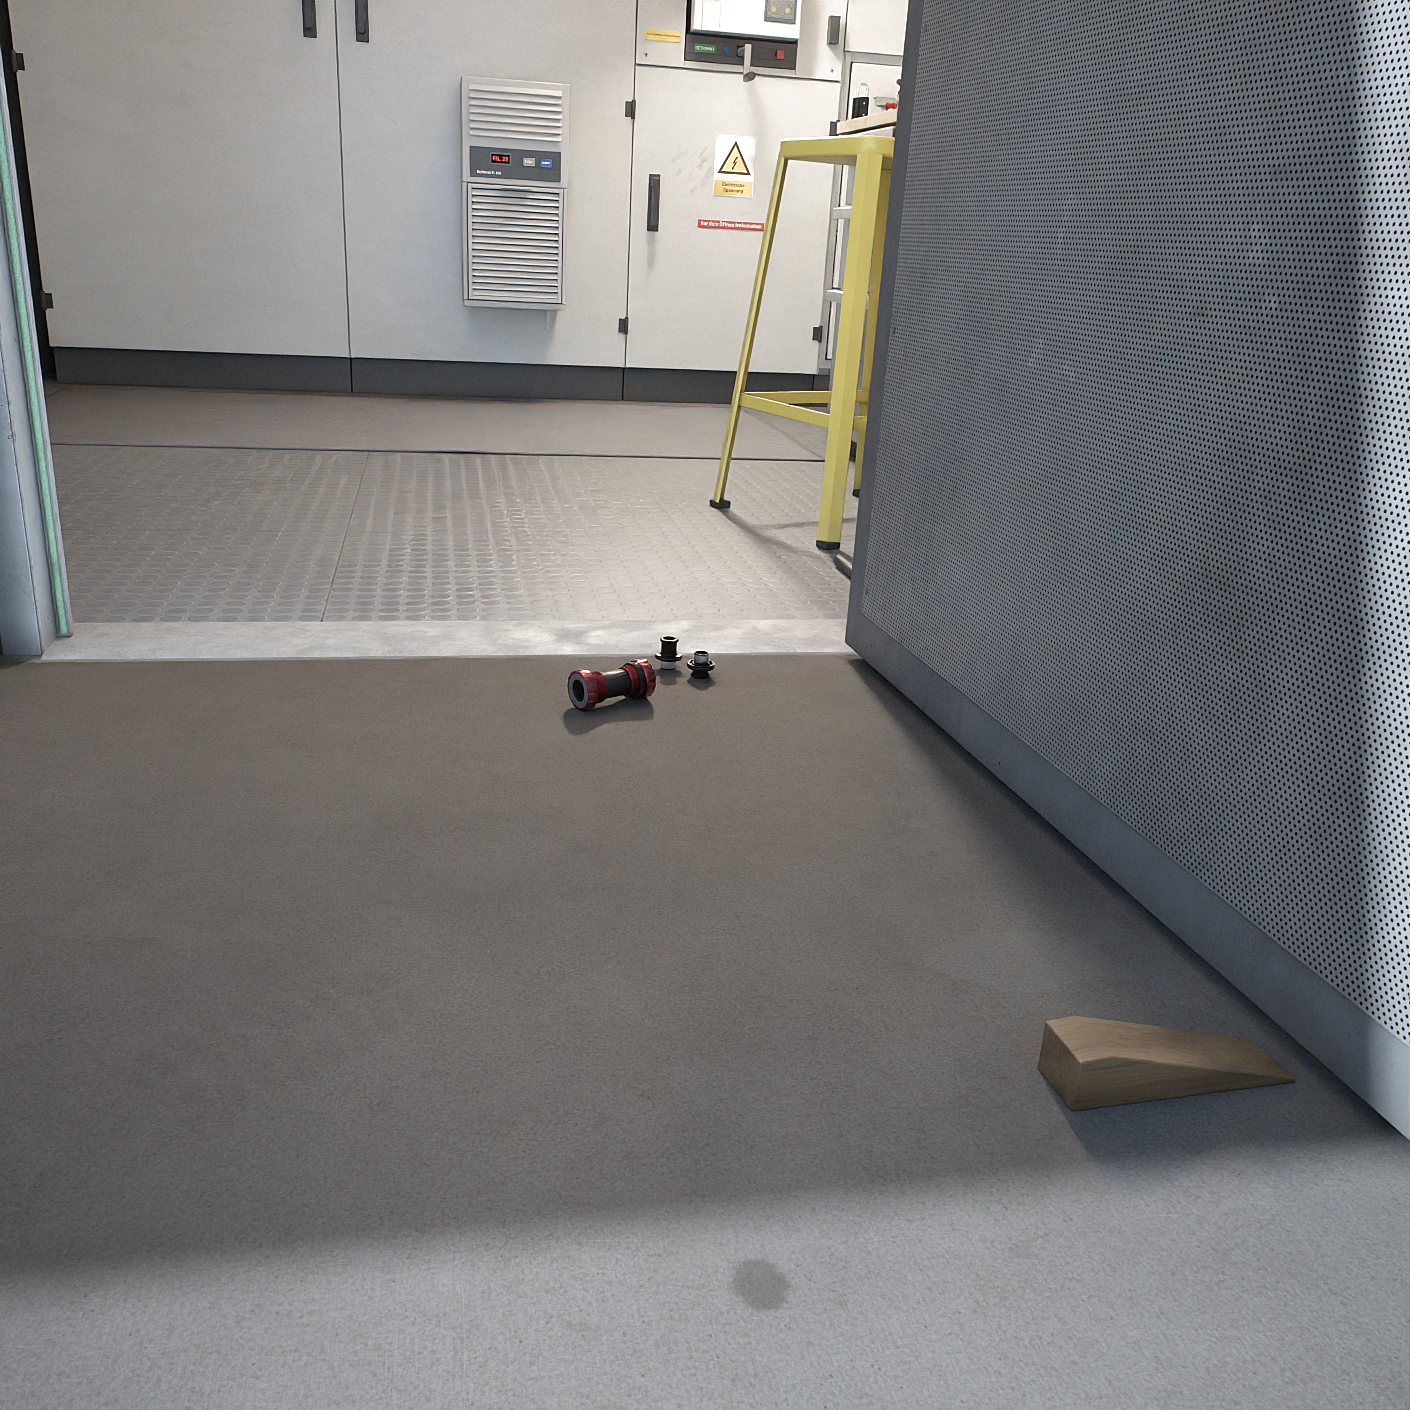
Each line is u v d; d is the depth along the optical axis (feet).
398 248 11.600
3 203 4.301
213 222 11.230
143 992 2.715
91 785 3.660
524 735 4.199
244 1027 2.618
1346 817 2.515
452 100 11.257
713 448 9.990
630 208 11.901
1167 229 3.004
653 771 3.977
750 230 12.152
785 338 12.585
